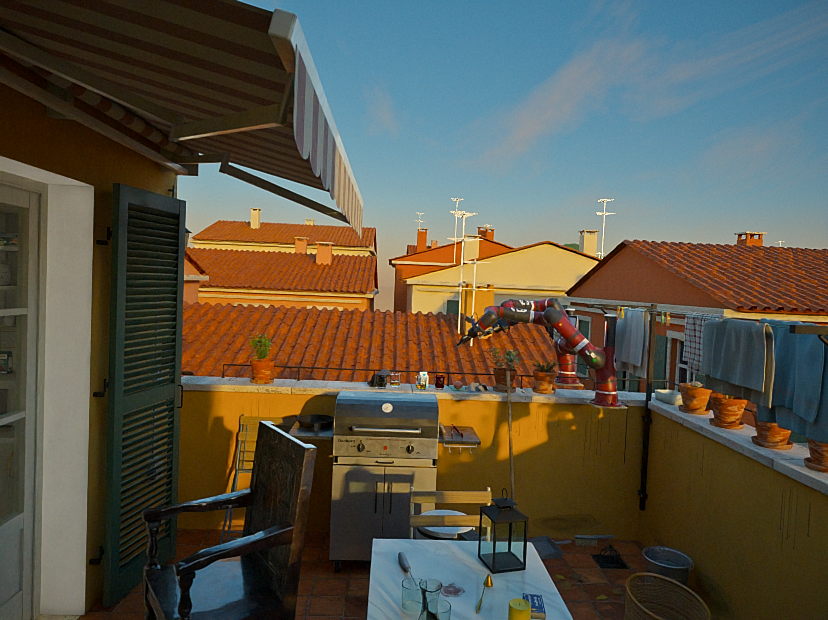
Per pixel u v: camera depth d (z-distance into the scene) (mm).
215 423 4168
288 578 2554
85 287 3018
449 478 4252
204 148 3637
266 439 2913
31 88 2249
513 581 2157
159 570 2745
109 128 2870
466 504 4265
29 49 1786
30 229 2875
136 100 2093
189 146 3753
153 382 3436
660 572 3404
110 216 3185
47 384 3030
